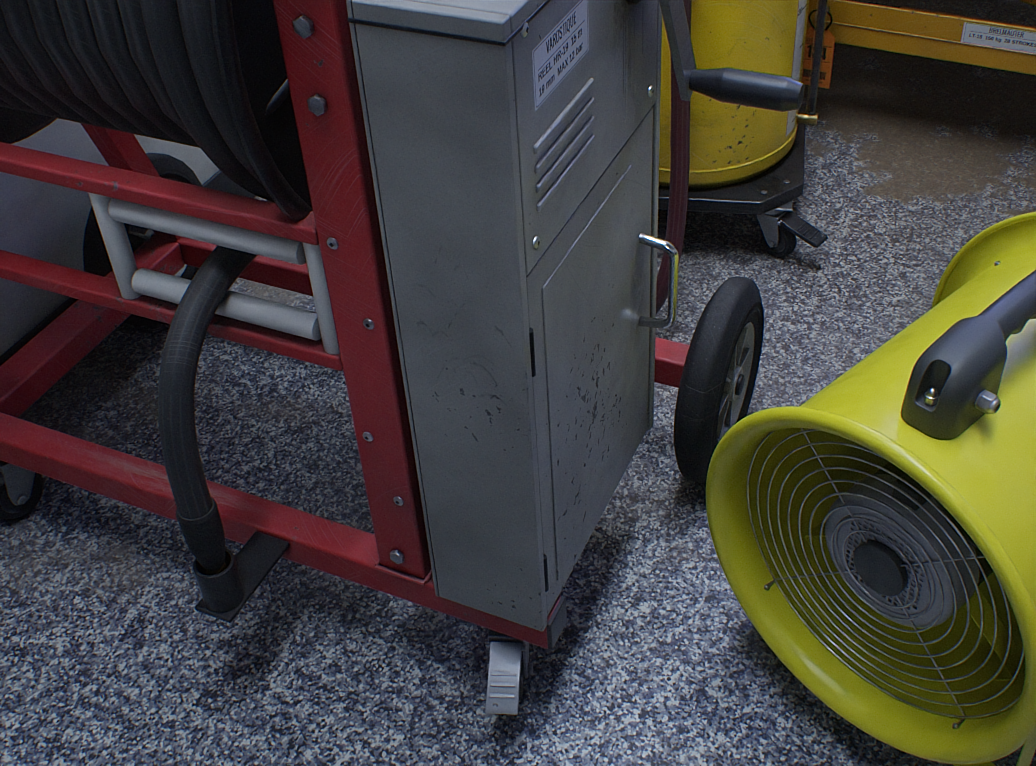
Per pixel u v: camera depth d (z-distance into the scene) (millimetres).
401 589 1235
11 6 999
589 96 940
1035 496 972
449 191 872
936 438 984
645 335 1256
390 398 1063
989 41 1919
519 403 976
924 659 1188
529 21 802
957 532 986
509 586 1134
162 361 1056
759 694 1268
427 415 1034
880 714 1143
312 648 1346
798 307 1762
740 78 1045
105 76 1021
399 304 966
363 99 855
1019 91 2210
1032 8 2467
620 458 1270
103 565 1457
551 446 1053
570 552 1179
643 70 1047
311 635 1359
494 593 1151
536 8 811
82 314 1590
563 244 968
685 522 1457
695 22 1632
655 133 1123
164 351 1055
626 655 1315
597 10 914
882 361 1104
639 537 1443
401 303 964
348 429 1617
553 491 1087
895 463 951
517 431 997
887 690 1165
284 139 947
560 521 1126
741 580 1208
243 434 1621
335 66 865
